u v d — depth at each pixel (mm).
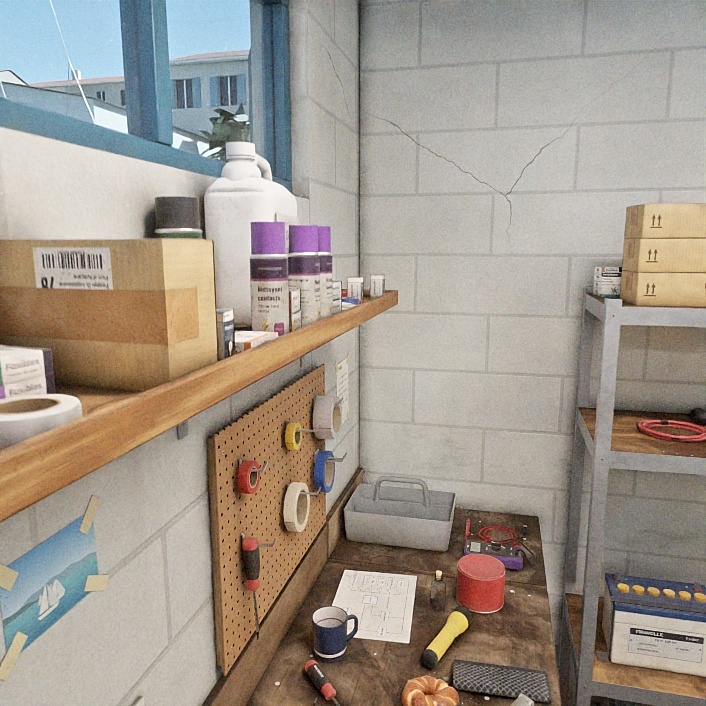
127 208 805
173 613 968
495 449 2100
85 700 764
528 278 1974
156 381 547
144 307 536
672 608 1709
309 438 1560
